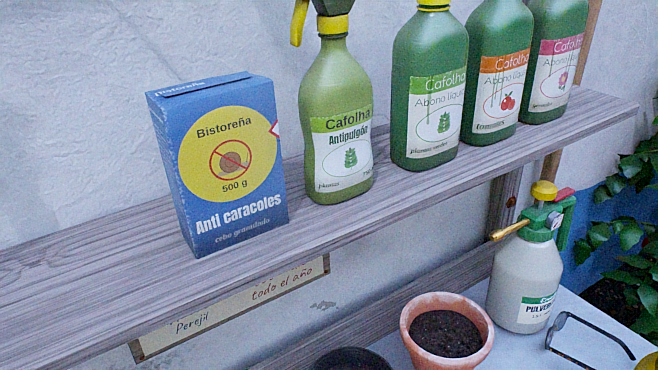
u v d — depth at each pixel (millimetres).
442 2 527
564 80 699
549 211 827
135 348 674
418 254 973
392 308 909
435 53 537
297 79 640
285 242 507
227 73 582
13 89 469
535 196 808
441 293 870
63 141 514
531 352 892
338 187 550
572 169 1180
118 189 570
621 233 1292
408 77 556
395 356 899
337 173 540
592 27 873
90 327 417
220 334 766
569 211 889
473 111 646
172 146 421
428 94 560
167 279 466
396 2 674
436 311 873
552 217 814
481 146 673
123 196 577
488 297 952
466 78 637
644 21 1063
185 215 460
